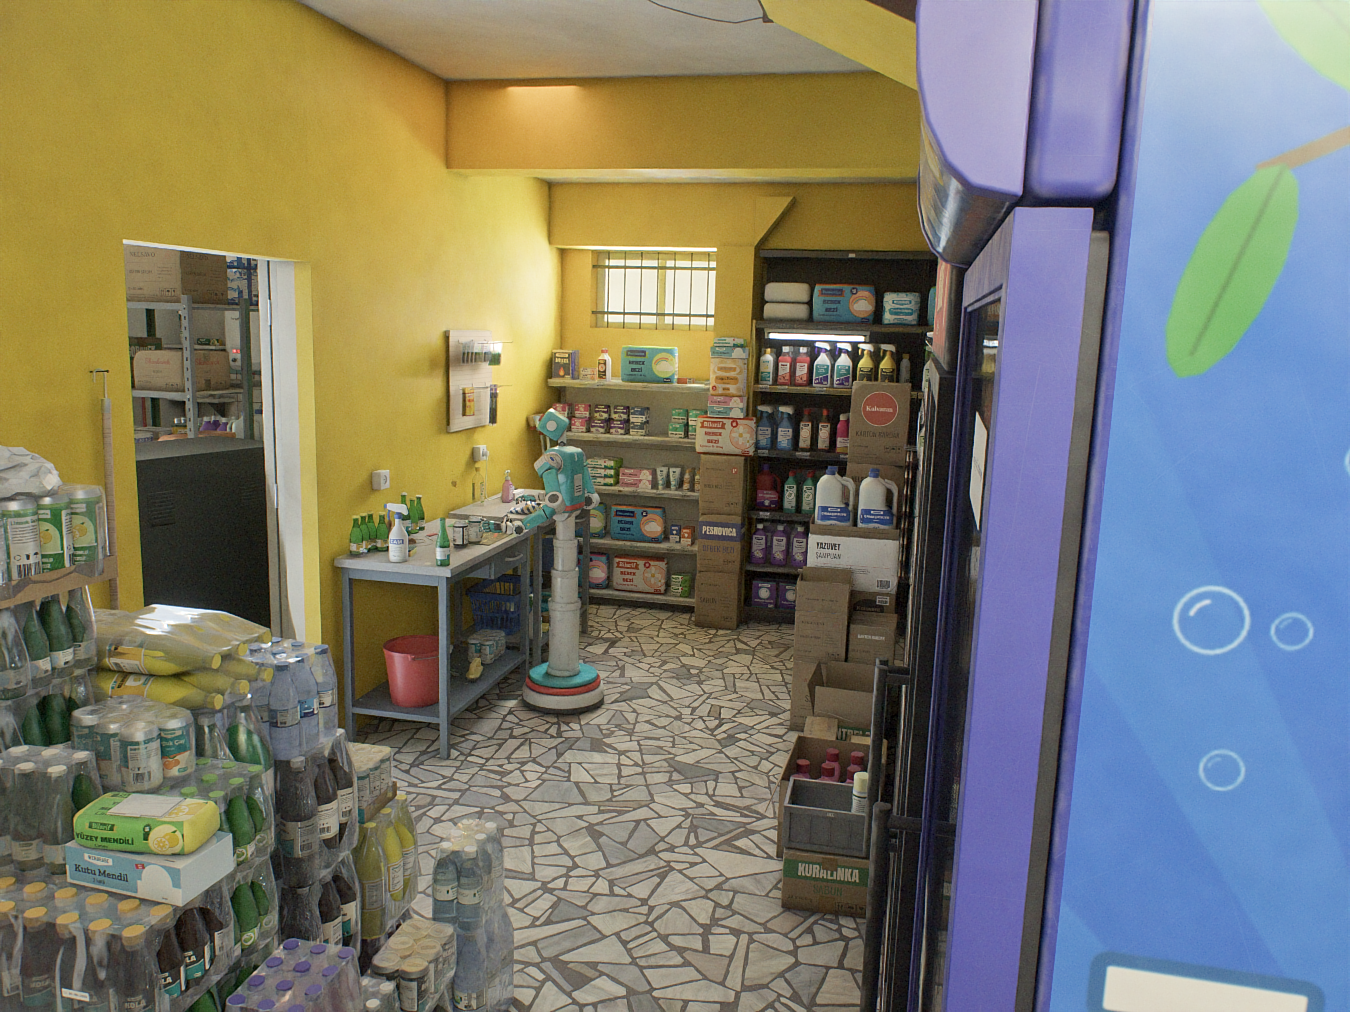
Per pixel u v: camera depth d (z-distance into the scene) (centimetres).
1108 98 55.8
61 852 162.0
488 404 581.9
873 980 133.2
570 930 319.8
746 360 622.9
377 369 463.7
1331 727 58.2
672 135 488.6
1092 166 56.4
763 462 677.6
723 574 638.5
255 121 368.2
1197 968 62.1
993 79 56.9
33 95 276.9
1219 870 60.9
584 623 625.1
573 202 656.6
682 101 485.0
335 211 422.0
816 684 456.5
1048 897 63.8
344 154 425.5
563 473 485.6
